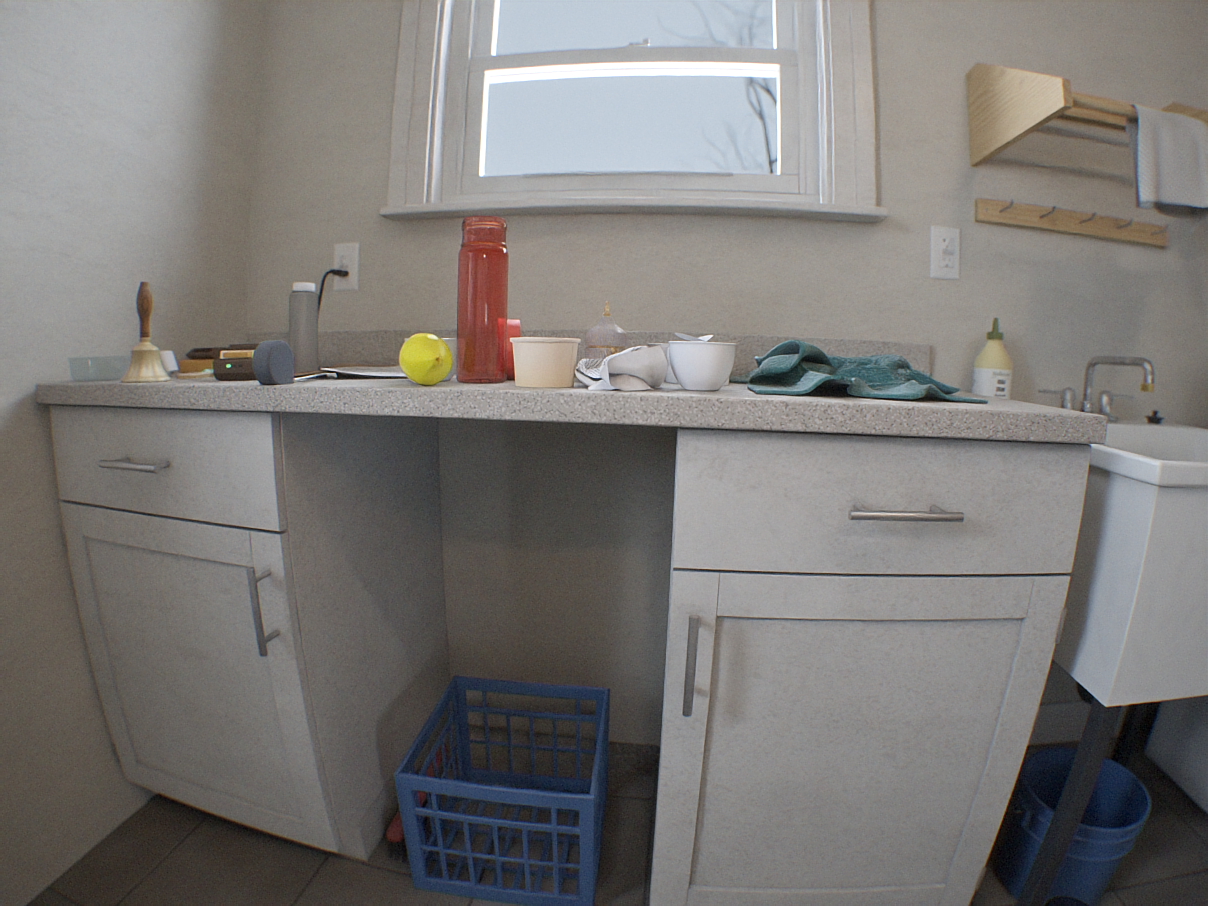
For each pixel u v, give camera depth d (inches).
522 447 50.98
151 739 34.17
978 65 39.77
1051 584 25.34
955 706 27.04
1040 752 35.89
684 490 26.81
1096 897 28.36
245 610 31.10
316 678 32.52
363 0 47.04
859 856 28.87
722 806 29.25
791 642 27.54
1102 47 39.92
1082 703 47.65
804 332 47.03
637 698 53.04
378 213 49.67
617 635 52.36
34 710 28.81
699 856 29.92
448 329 49.56
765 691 28.03
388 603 42.39
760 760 28.61
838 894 29.06
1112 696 24.00
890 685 27.28
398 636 43.94
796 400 24.84
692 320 47.94
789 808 28.85
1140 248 42.17
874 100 43.63
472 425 51.24
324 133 49.22
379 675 40.60
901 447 25.42
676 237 47.17
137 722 34.13
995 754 26.82
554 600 52.58
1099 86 40.57
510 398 26.14
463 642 54.29
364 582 38.85
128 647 33.10
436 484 51.40
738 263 46.89
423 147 47.99
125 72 33.62
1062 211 42.22
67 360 32.78
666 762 28.86
